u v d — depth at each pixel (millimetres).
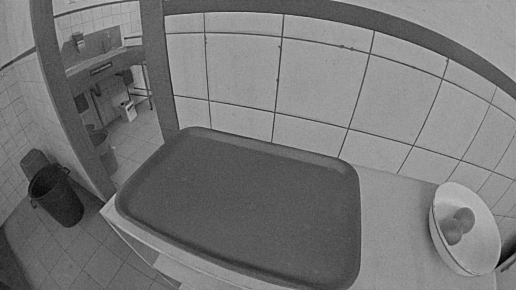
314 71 331
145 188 335
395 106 309
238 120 447
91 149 1085
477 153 268
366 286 208
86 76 1463
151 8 339
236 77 387
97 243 1069
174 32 366
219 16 322
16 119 1045
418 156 340
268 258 249
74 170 1279
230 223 292
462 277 169
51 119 927
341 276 220
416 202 317
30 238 902
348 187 349
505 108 186
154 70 434
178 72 423
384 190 348
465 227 213
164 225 280
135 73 2533
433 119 287
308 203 325
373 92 312
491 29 139
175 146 430
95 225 1177
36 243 894
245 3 295
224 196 333
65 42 1361
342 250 254
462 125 262
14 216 983
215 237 272
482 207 223
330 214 306
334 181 365
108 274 915
